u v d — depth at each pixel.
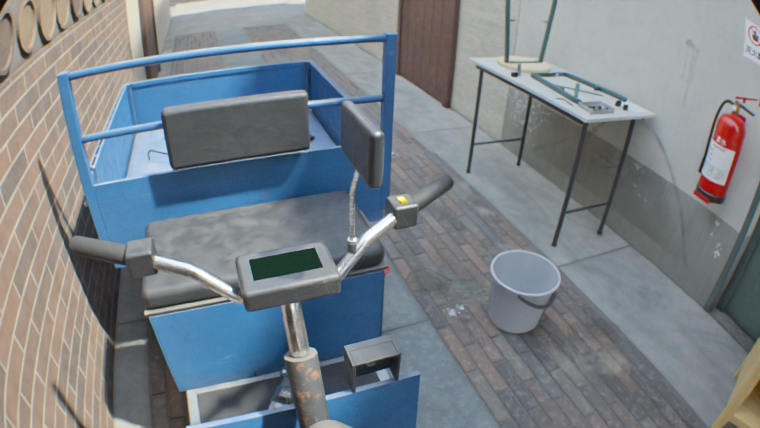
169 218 1.336
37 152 1.158
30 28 1.085
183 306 1.055
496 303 1.808
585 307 1.967
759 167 1.534
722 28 1.536
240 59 5.365
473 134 2.843
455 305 1.972
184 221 1.252
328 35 6.586
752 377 1.171
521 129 3.144
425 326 1.865
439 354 1.743
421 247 2.318
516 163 3.120
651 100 2.064
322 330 1.258
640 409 1.494
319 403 0.719
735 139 1.520
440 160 3.148
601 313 1.938
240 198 1.390
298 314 0.697
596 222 2.556
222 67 5.063
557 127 2.791
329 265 0.673
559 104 2.008
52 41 1.318
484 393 1.589
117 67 1.057
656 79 2.001
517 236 2.417
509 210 2.631
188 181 1.298
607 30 2.221
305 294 0.650
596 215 2.607
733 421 1.253
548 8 2.608
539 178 2.979
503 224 2.509
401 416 0.911
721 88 1.647
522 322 1.784
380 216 1.620
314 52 5.654
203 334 1.118
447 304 1.981
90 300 1.491
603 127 2.424
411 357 1.728
